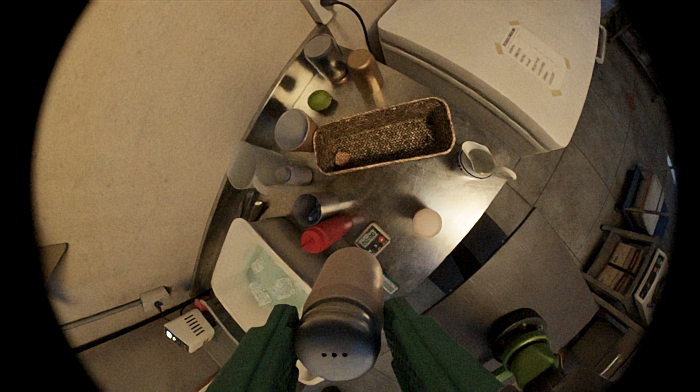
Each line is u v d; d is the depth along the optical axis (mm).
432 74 502
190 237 514
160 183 330
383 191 460
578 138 845
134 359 246
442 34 389
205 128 368
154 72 194
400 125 440
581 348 531
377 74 399
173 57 208
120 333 293
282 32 356
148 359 293
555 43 280
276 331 57
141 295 375
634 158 582
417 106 363
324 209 404
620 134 648
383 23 434
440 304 401
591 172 811
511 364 244
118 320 285
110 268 247
